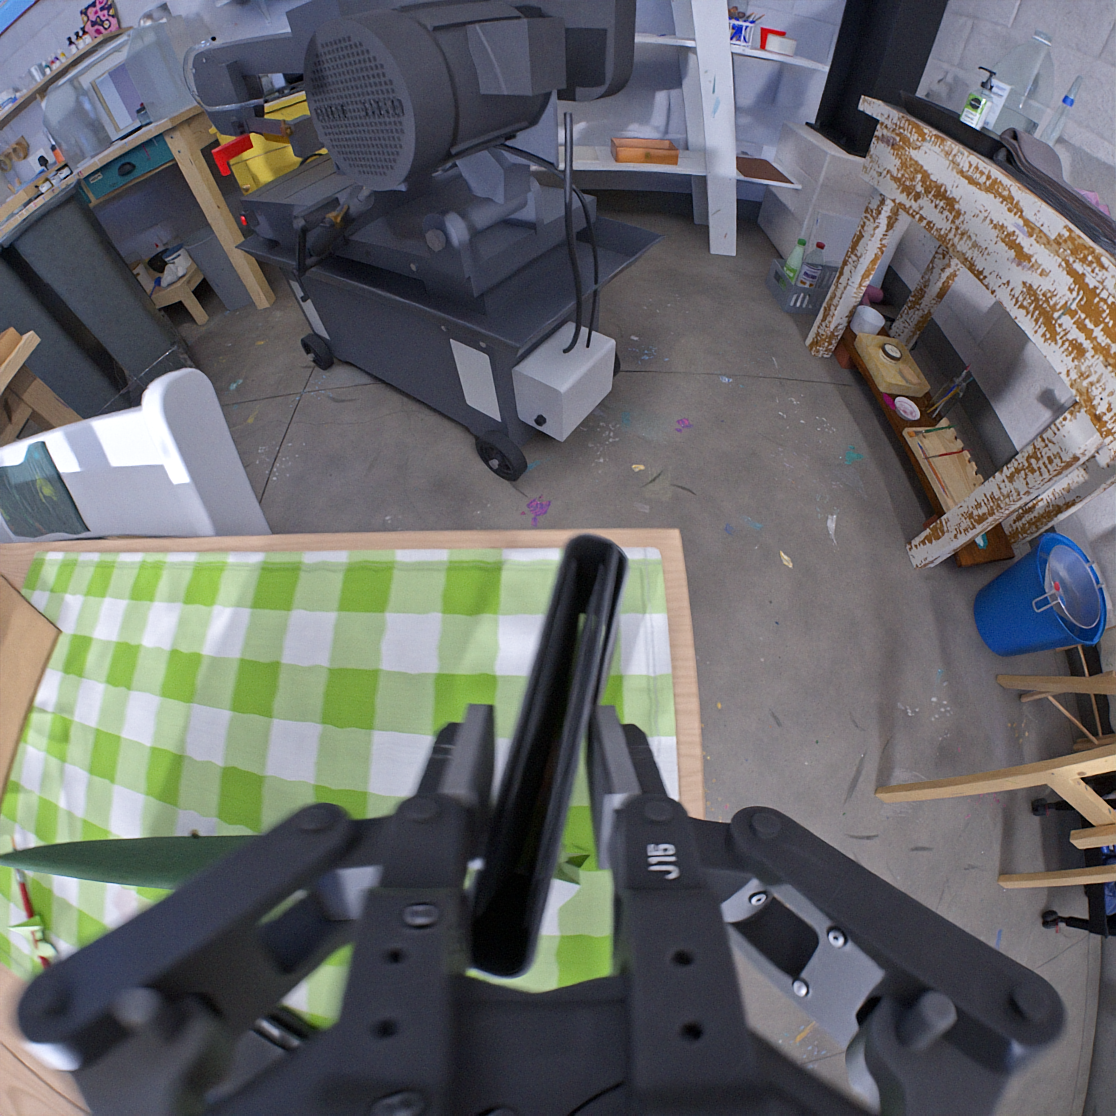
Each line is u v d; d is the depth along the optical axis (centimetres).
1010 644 76.3
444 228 55.7
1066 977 40.5
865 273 99.2
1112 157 38.7
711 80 98.1
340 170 53.0
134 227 153.4
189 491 26.0
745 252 162.9
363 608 19.7
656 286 149.0
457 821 6.6
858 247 94.5
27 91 61.1
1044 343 48.0
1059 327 44.0
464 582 20.1
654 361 129.4
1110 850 40.7
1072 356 42.9
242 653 18.8
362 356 117.3
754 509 104.8
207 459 27.3
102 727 16.9
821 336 123.1
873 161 75.1
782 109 126.5
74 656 18.7
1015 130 39.0
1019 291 50.1
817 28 91.7
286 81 100.5
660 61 116.6
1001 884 57.4
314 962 5.0
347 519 108.4
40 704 17.2
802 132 121.4
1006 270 51.4
